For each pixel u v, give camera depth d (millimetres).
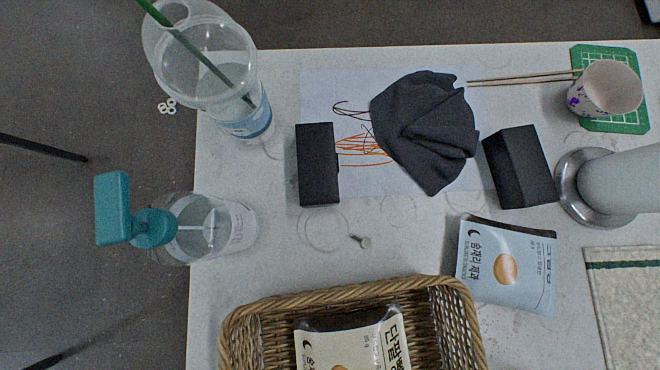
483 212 359
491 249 307
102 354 952
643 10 1362
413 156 356
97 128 1117
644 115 396
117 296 992
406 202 357
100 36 1203
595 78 379
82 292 990
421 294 330
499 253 304
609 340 329
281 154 363
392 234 348
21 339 951
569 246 355
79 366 942
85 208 1050
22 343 948
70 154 1015
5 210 1036
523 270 298
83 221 1040
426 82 379
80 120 1121
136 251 1026
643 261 351
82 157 1064
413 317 321
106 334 965
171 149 1112
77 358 946
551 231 333
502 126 386
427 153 357
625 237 360
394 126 370
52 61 1169
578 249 354
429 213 356
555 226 359
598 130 388
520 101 395
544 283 301
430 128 342
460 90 355
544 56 412
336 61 395
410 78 380
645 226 365
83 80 1157
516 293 296
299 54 395
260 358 303
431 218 354
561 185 361
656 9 1272
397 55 402
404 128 371
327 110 378
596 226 351
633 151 305
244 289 327
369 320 287
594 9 1350
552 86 402
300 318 318
